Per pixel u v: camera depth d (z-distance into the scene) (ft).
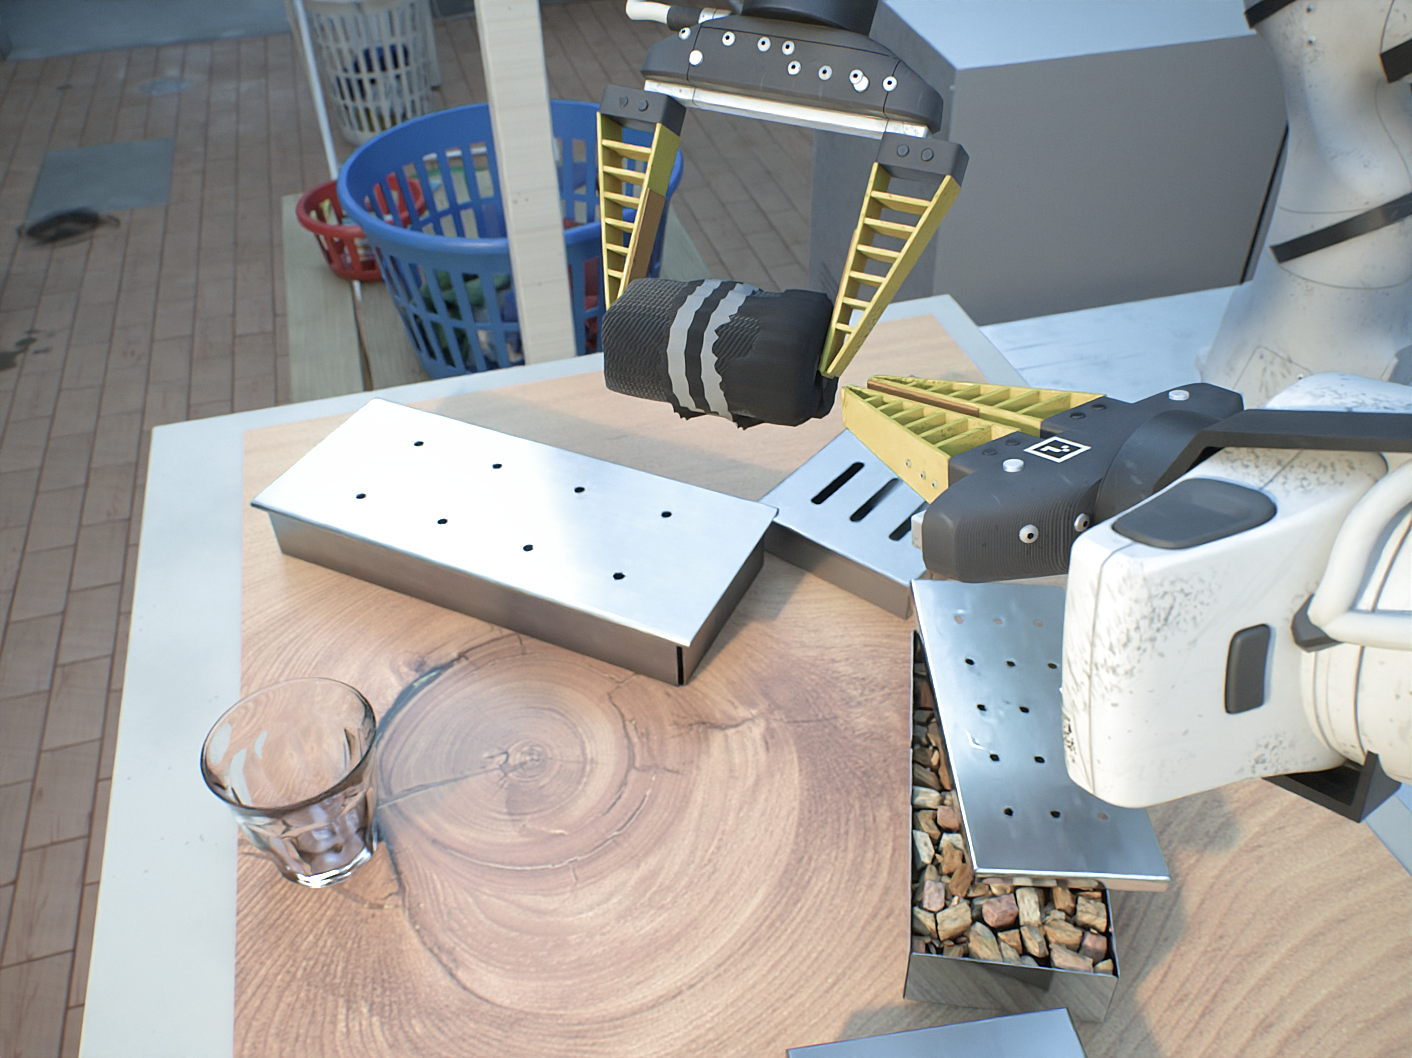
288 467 3.111
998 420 1.301
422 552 2.575
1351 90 2.856
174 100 11.842
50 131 11.307
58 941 4.929
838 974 2.011
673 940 2.066
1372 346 3.126
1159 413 1.104
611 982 2.011
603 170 1.687
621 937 2.072
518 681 2.527
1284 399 0.958
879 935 2.063
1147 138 5.643
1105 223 5.881
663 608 2.427
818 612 2.660
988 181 5.595
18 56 12.855
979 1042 1.805
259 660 2.593
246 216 9.898
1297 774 0.977
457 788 2.321
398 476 2.779
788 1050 1.803
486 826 2.252
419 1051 1.931
